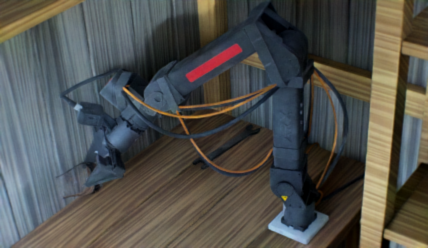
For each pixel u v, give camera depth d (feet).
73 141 4.919
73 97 4.795
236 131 5.711
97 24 4.771
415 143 5.121
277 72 3.983
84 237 4.747
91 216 4.926
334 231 4.671
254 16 3.975
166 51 5.455
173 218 4.869
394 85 3.687
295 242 4.606
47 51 4.485
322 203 4.917
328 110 5.491
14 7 3.539
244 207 4.928
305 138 4.408
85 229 4.815
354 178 5.127
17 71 4.336
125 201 5.047
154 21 5.239
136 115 4.524
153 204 5.005
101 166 4.473
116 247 4.652
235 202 4.978
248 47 4.048
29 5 3.547
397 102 3.756
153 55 5.345
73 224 4.863
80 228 4.825
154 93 4.355
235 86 5.982
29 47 4.357
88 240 4.721
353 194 4.977
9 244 4.694
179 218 4.866
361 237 4.334
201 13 5.600
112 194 5.120
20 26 3.413
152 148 5.574
